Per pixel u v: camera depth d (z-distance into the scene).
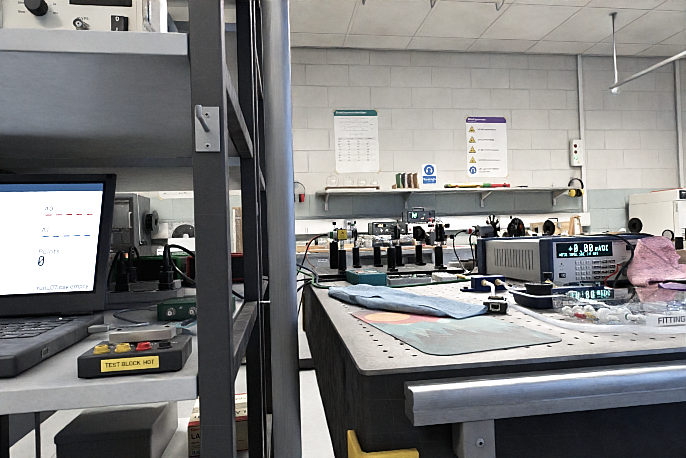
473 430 0.392
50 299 0.635
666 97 4.639
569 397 0.406
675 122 4.649
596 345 0.472
